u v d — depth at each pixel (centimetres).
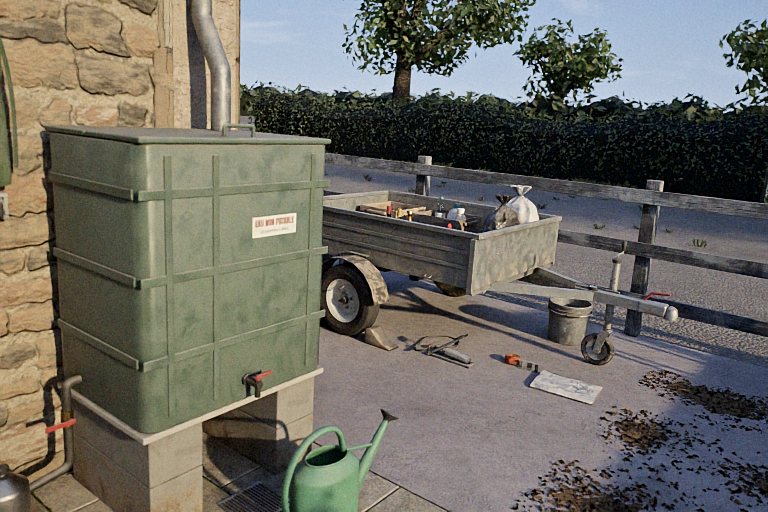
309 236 230.3
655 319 479.3
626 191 420.7
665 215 1084.2
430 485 243.5
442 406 311.0
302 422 250.3
